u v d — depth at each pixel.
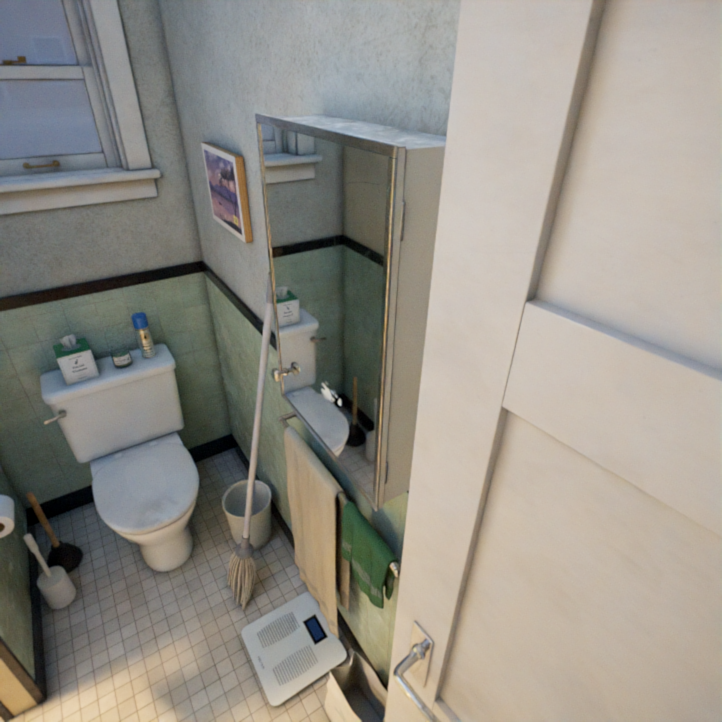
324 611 1.635
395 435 0.801
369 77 0.744
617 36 0.287
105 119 1.678
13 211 1.576
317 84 0.876
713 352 0.302
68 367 1.759
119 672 1.642
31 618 1.690
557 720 0.559
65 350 1.769
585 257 0.348
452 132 0.386
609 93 0.300
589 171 0.325
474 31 0.343
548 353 0.384
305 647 1.697
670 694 0.417
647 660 0.425
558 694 0.541
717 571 0.347
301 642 1.712
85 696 1.579
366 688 1.554
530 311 0.385
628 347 0.331
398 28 0.661
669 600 0.387
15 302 1.704
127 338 1.993
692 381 0.305
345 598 1.470
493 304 0.412
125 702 1.566
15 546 1.780
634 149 0.300
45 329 1.804
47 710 1.544
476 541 0.568
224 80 1.251
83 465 2.155
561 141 0.320
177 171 1.806
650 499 0.371
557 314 0.367
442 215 0.424
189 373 2.232
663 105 0.280
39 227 1.650
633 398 0.340
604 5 0.286
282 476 1.881
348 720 1.368
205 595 1.881
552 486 0.445
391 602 1.273
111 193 1.707
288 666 1.643
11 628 1.473
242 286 1.639
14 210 1.576
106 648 1.708
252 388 1.889
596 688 0.489
